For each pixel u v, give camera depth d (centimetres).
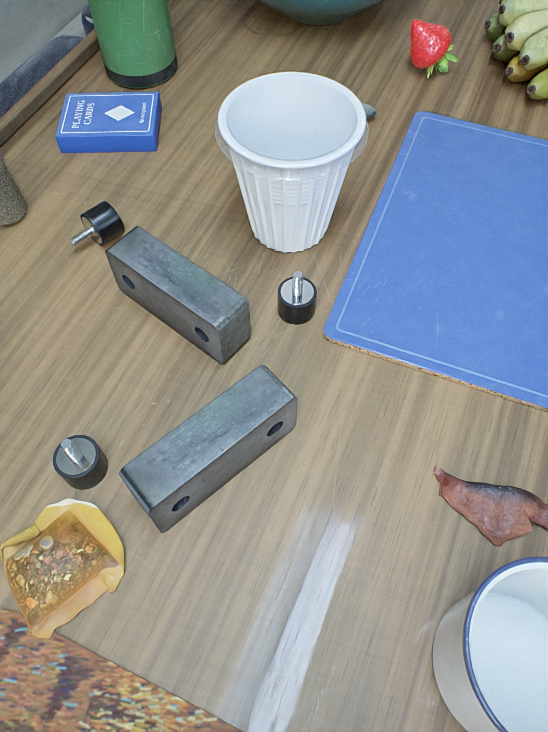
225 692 32.3
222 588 35.1
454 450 39.5
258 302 46.1
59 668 32.7
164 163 54.4
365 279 46.4
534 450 39.5
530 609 34.1
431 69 60.1
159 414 41.1
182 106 58.8
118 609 34.5
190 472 33.5
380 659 33.1
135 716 31.5
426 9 67.7
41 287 47.0
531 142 54.7
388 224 49.4
